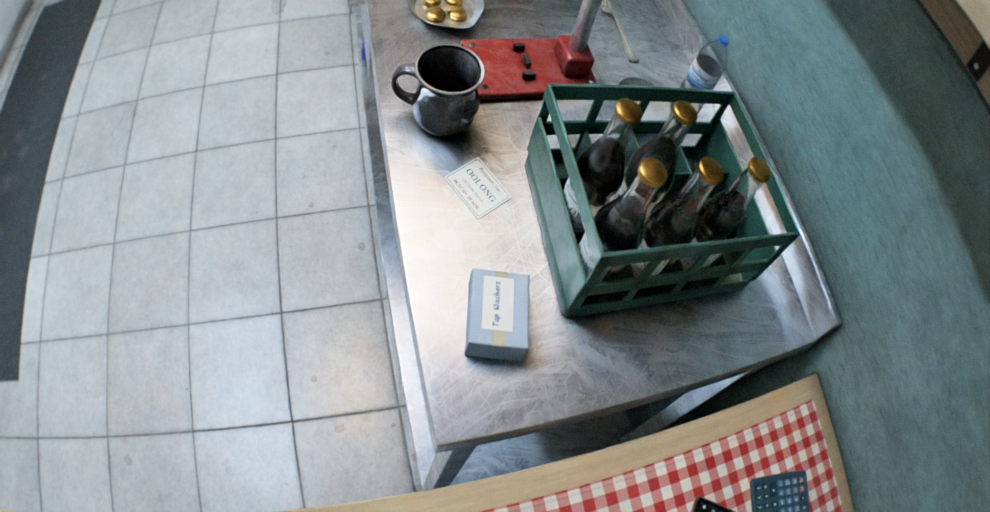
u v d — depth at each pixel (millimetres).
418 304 677
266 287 1568
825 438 715
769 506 649
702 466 669
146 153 1693
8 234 1424
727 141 777
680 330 723
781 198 673
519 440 1301
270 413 1406
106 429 1260
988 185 431
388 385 1508
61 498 1120
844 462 702
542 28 955
